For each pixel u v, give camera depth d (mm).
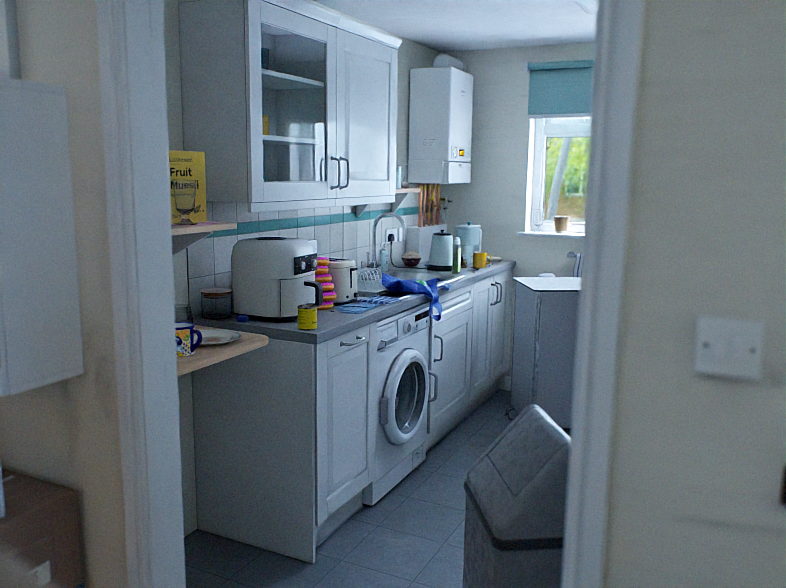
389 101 3481
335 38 2977
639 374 1067
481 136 4714
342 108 3079
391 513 3106
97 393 1617
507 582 1699
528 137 4575
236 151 2566
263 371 2663
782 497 991
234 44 2500
